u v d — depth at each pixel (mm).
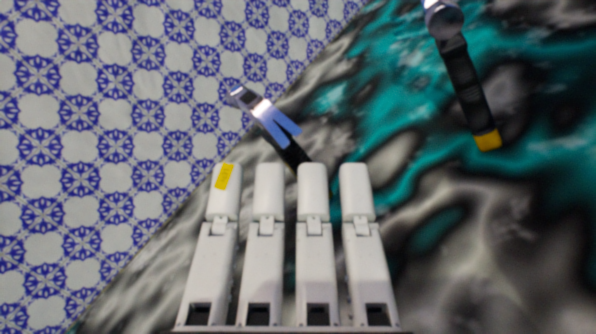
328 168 461
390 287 137
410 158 395
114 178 537
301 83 686
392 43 602
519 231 278
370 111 499
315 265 144
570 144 305
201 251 149
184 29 570
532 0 475
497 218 295
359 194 170
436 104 434
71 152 501
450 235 307
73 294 524
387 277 140
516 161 322
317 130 539
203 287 136
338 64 657
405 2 688
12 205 469
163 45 554
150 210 574
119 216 548
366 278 139
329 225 162
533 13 455
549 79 367
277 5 662
